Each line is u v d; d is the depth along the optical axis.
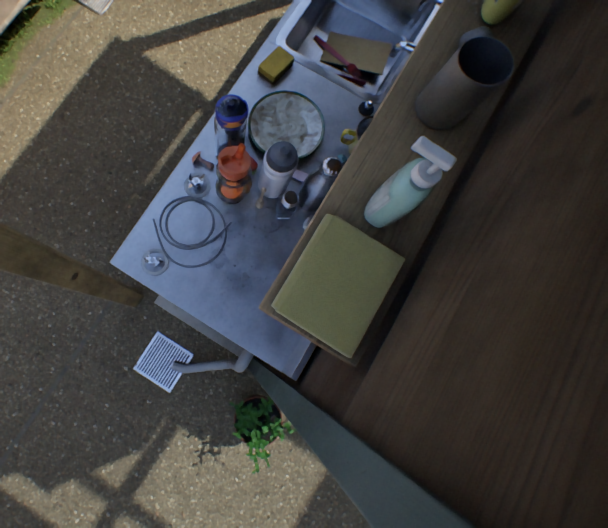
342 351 0.507
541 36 0.644
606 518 0.178
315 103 1.023
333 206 0.569
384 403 0.423
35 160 1.925
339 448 0.412
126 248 0.936
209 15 2.110
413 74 0.615
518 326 0.302
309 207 0.923
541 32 0.654
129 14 2.099
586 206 0.311
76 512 1.625
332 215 0.545
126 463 1.668
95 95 2.001
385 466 0.318
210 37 2.084
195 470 1.670
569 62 0.490
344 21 1.243
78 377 1.732
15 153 1.929
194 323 1.786
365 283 0.526
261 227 0.954
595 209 0.302
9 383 1.717
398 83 0.611
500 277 0.352
